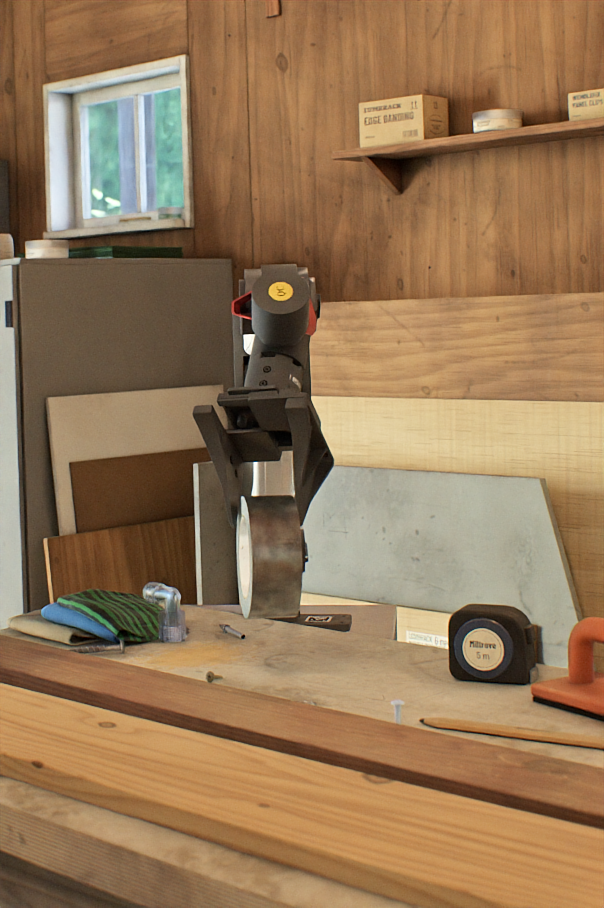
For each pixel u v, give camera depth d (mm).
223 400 1486
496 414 2987
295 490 1465
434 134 3318
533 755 1127
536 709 1329
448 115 3389
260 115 3808
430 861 916
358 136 3580
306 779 1090
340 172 3623
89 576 3447
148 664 1555
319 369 3332
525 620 1438
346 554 3140
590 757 1180
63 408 3485
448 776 1084
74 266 3534
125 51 4171
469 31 3342
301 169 3713
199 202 3975
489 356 3007
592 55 3120
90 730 1239
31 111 4480
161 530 3613
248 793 1062
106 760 1152
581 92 3023
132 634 1658
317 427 1470
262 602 1423
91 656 1514
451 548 2945
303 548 1979
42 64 4438
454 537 2939
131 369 3649
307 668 1516
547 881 875
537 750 1205
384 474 3062
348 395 3272
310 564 3213
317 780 1086
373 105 3376
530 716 1307
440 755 1137
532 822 979
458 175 3374
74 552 3427
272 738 1211
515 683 1418
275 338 1505
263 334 1509
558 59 3179
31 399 3441
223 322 3864
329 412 3303
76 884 1111
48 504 3469
